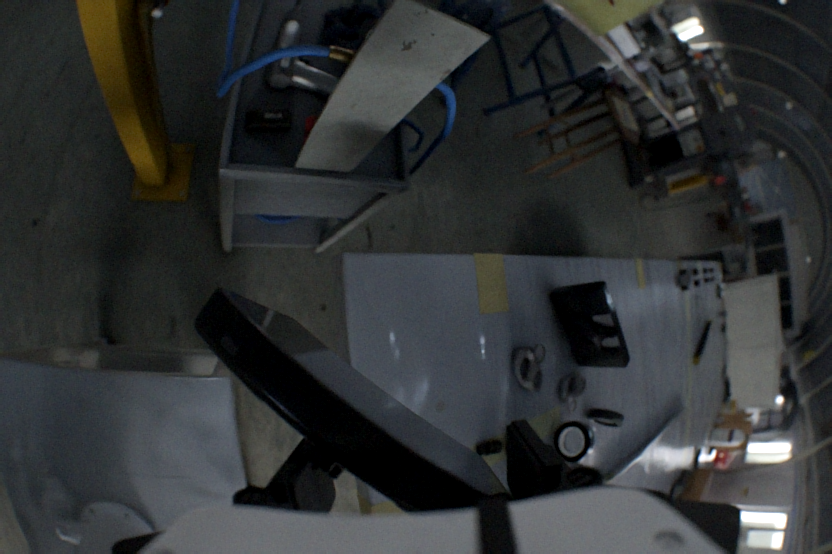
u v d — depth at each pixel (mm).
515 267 420
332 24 505
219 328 99
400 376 308
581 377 453
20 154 439
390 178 563
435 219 1312
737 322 2070
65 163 564
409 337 321
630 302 613
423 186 1306
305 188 534
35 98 454
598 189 2189
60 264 546
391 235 1191
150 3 262
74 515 155
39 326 474
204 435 302
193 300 792
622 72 3531
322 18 531
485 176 1516
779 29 3379
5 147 388
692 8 5358
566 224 1842
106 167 658
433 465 91
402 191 569
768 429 2888
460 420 337
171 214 781
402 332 317
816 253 8367
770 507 1936
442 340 341
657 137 2537
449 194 1374
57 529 116
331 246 1060
